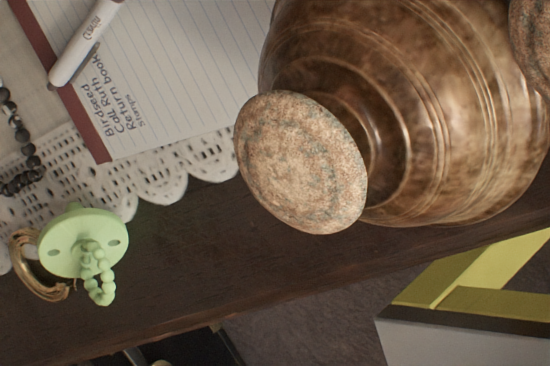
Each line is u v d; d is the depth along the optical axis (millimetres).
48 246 682
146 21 599
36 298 792
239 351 2049
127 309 736
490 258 702
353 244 595
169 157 645
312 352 1937
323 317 1882
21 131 704
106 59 630
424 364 661
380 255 588
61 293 761
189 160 636
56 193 721
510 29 338
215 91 593
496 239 556
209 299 683
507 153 426
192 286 687
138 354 1917
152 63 610
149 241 692
